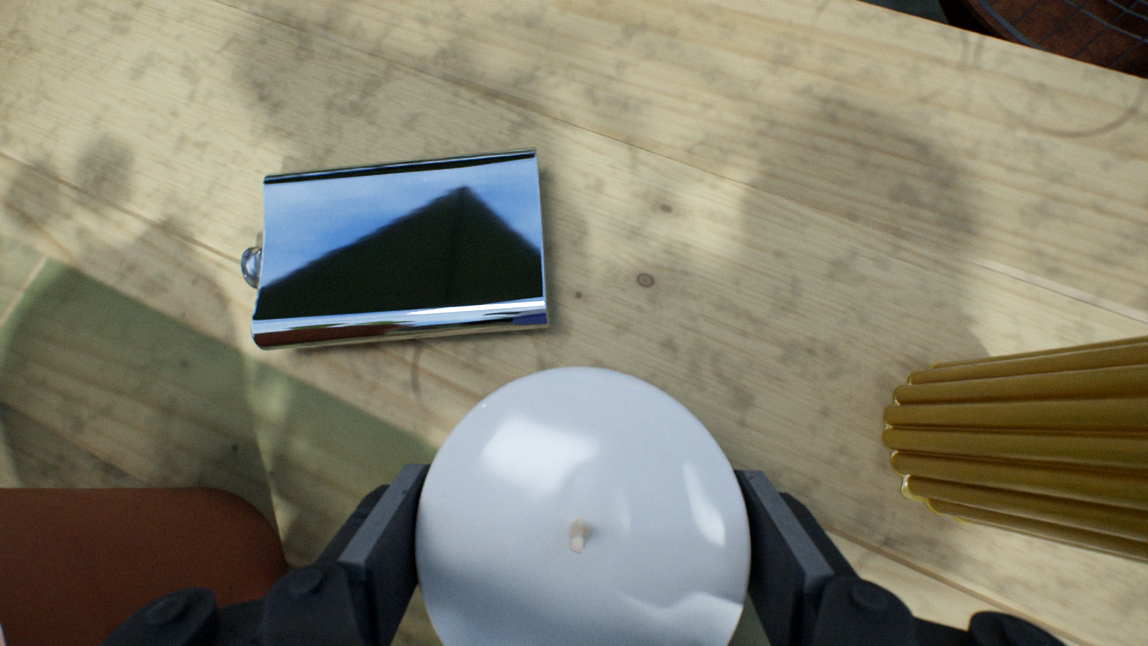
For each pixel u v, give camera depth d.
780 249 0.228
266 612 0.073
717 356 0.219
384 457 0.221
